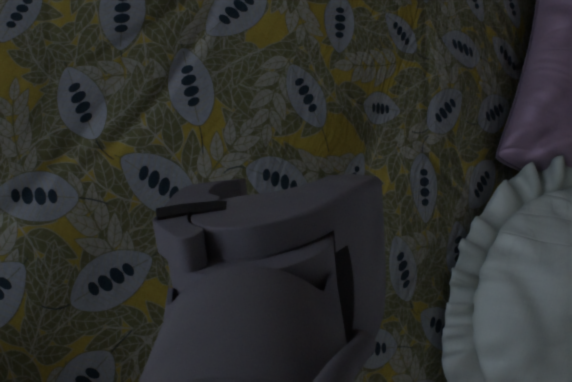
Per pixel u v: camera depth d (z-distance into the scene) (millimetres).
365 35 655
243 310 147
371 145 667
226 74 572
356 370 122
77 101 504
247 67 582
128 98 526
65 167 494
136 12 527
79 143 503
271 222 192
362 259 237
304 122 610
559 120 716
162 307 535
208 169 558
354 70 646
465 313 688
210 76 564
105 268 509
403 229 675
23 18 474
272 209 206
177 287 197
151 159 534
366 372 650
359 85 650
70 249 490
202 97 559
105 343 504
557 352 644
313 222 203
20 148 475
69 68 500
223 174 565
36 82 484
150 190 533
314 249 199
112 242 513
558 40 737
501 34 799
